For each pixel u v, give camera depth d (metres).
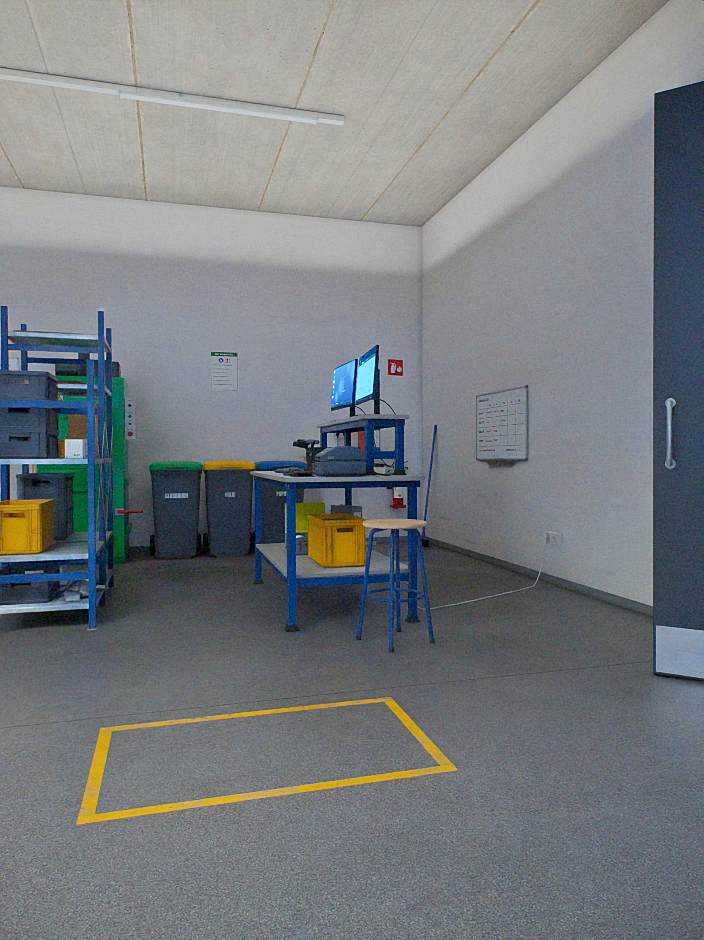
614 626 3.714
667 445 2.789
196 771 2.021
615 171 4.242
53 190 6.427
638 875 1.515
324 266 7.180
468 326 6.326
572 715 2.445
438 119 5.097
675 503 2.834
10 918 1.383
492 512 5.882
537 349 5.148
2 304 6.341
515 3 3.801
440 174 6.088
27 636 3.557
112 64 4.375
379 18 3.924
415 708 2.517
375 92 4.717
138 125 5.179
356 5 3.811
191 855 1.596
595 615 3.971
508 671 2.945
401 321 7.422
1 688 2.758
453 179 6.199
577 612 4.048
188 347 6.806
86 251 6.536
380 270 7.350
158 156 5.703
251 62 4.353
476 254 6.152
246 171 6.006
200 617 3.958
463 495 6.459
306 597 4.507
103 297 6.582
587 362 4.536
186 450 6.811
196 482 6.202
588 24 3.989
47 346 4.203
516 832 1.688
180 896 1.448
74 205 6.503
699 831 1.691
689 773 1.998
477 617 3.931
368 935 1.328
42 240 6.429
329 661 3.097
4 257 6.342
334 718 2.424
